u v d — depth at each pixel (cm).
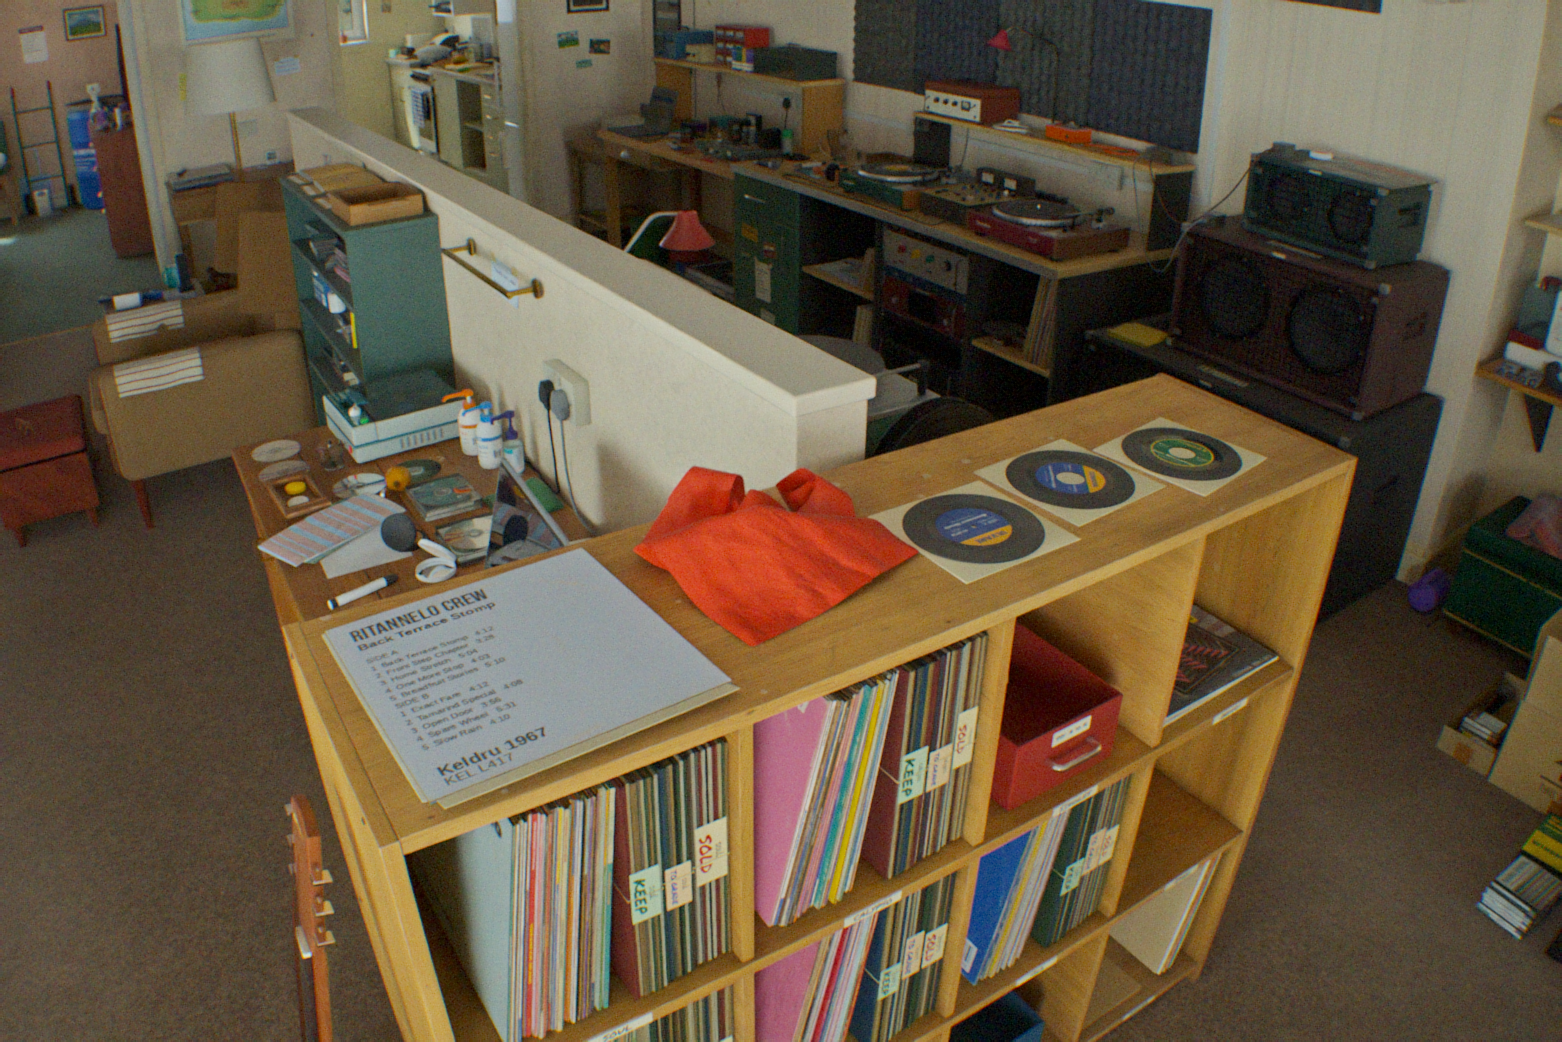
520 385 243.3
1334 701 286.1
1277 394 310.6
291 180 314.7
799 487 140.1
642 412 191.1
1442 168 294.0
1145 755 154.0
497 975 110.8
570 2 650.7
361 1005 203.9
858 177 429.2
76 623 319.6
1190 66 357.3
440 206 261.4
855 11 500.8
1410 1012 195.5
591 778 98.7
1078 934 169.6
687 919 117.8
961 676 125.9
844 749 120.7
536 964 109.1
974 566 128.5
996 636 125.3
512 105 720.6
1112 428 163.0
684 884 114.9
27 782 254.9
